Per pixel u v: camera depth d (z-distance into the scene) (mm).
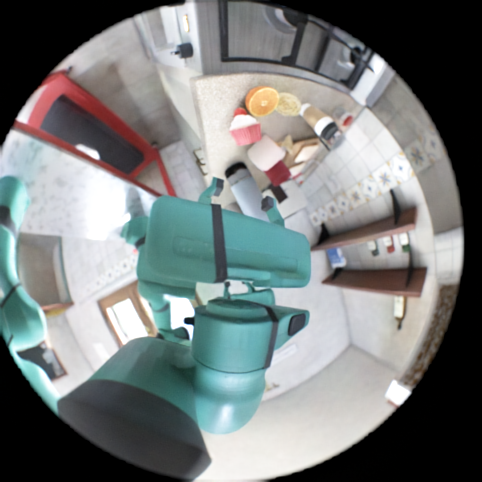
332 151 439
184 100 313
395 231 201
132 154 635
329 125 182
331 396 336
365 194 379
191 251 117
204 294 828
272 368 719
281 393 652
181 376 79
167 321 588
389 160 183
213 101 163
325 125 188
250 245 136
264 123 257
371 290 355
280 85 145
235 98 168
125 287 887
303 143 368
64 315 744
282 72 117
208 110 180
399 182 179
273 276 134
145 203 536
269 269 137
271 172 402
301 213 897
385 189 261
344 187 486
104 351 726
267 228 148
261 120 245
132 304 837
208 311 118
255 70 115
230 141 287
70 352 518
